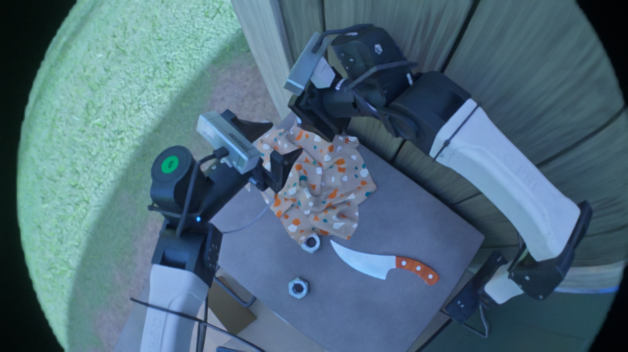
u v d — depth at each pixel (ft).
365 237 2.116
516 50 0.722
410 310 1.974
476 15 0.727
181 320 0.865
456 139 0.822
